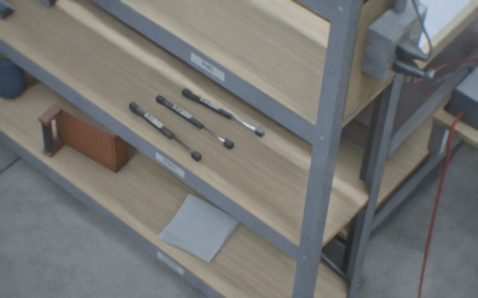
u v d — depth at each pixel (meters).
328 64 2.002
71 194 3.145
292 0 2.395
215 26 2.294
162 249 2.871
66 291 2.945
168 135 2.591
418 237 3.103
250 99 2.229
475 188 3.221
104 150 2.975
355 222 2.789
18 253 3.013
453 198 3.194
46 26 2.815
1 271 2.975
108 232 3.069
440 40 2.328
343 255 3.055
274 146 2.601
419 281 3.012
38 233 3.057
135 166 3.037
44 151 3.038
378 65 2.017
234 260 2.859
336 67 1.992
